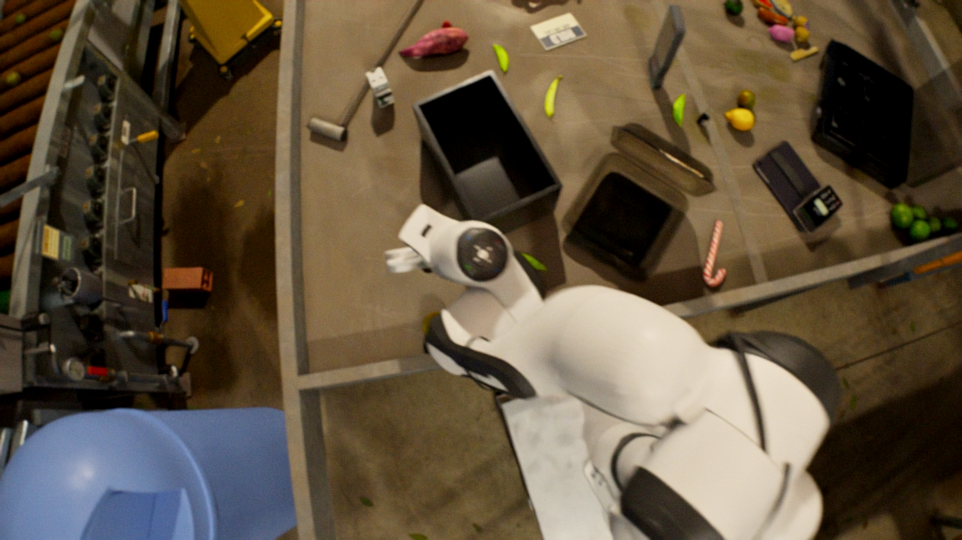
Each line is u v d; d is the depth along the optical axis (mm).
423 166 1086
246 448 1169
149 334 1460
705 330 1682
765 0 1157
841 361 1630
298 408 906
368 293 1025
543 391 492
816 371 326
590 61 1138
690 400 350
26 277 998
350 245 1050
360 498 1590
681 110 1096
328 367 992
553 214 1051
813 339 1655
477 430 1634
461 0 1194
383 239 1050
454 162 1073
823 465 1546
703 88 1115
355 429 1646
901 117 1071
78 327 1225
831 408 322
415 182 1078
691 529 301
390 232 1053
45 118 1144
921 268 1450
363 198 1074
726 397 342
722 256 1018
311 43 1181
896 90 1087
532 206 944
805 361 331
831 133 1022
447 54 1154
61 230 1205
